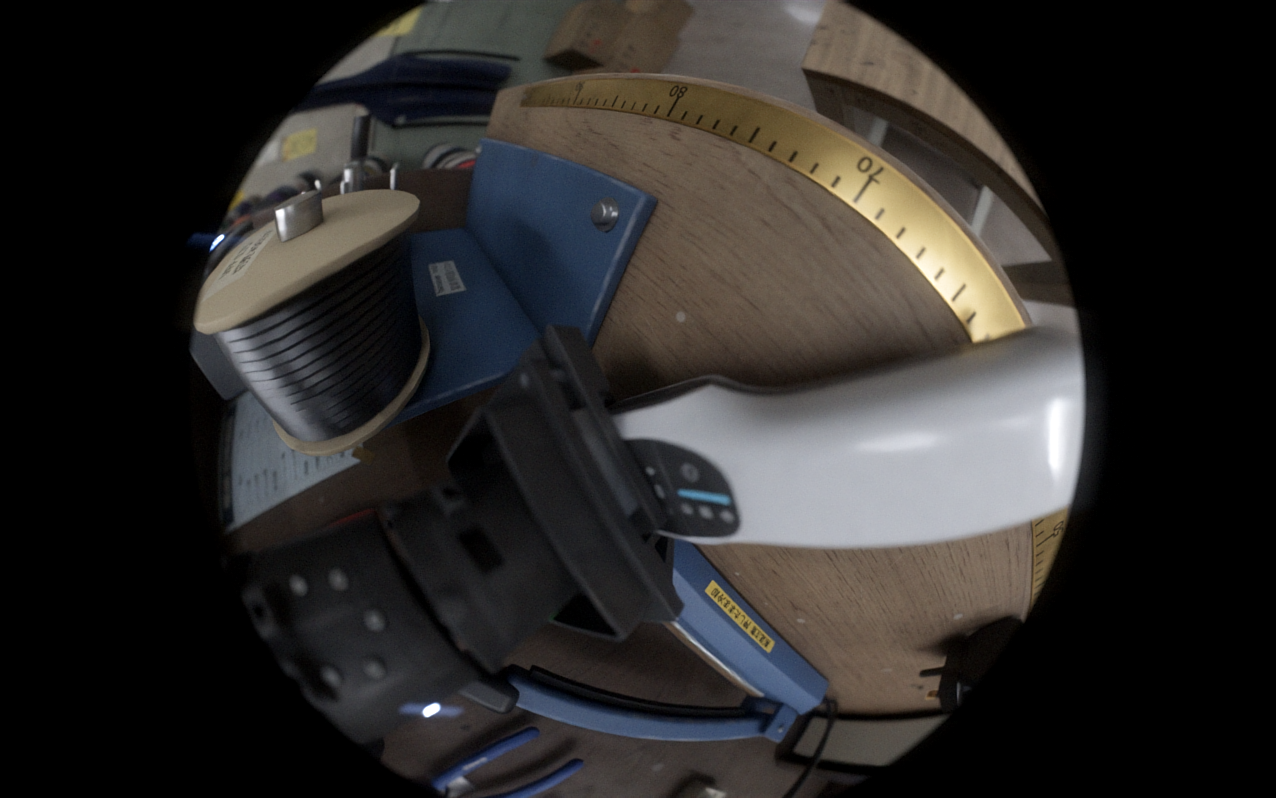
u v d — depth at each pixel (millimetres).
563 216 141
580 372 94
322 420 65
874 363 72
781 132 57
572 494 71
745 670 128
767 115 55
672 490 89
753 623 149
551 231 154
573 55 377
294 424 52
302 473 122
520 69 419
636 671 171
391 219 61
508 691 80
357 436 85
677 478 85
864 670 85
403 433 223
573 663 160
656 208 111
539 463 68
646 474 97
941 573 52
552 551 59
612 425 94
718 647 139
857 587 93
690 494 83
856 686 89
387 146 372
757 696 122
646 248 125
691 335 127
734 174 80
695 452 74
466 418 273
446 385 143
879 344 68
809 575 117
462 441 79
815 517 51
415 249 207
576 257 146
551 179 135
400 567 52
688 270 115
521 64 398
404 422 230
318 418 62
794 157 60
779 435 55
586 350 103
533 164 142
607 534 72
